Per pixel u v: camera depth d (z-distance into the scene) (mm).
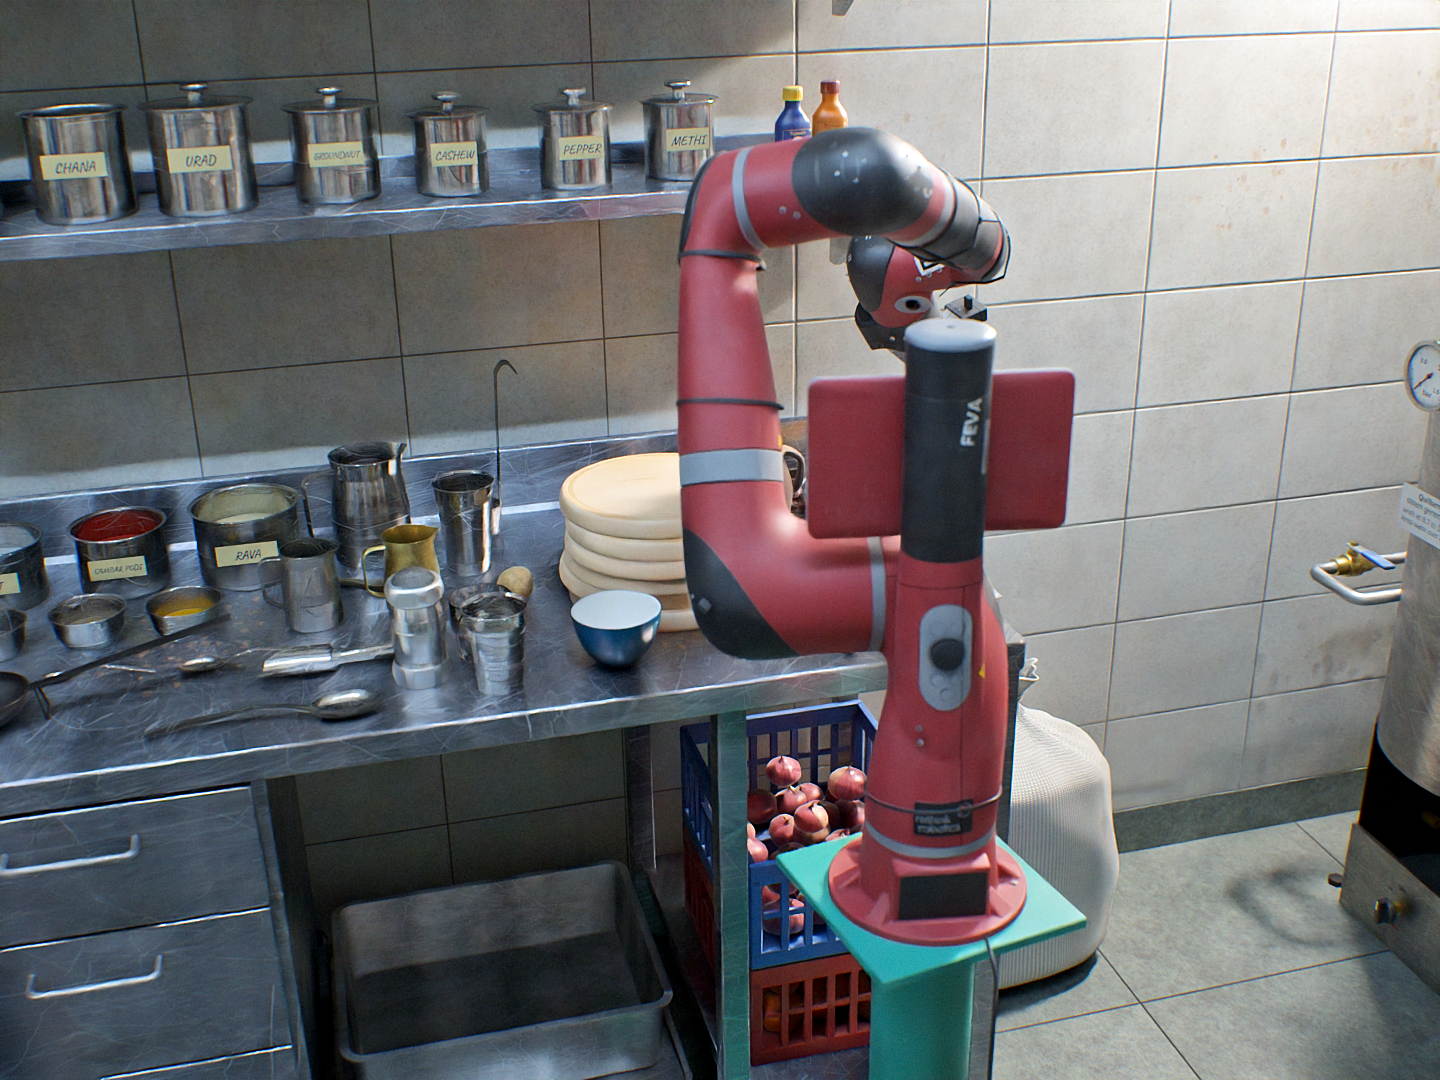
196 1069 1867
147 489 2223
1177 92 2435
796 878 1677
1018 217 2444
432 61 2133
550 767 2594
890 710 1568
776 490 1576
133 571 2086
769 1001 2246
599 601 1940
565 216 2002
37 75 2012
